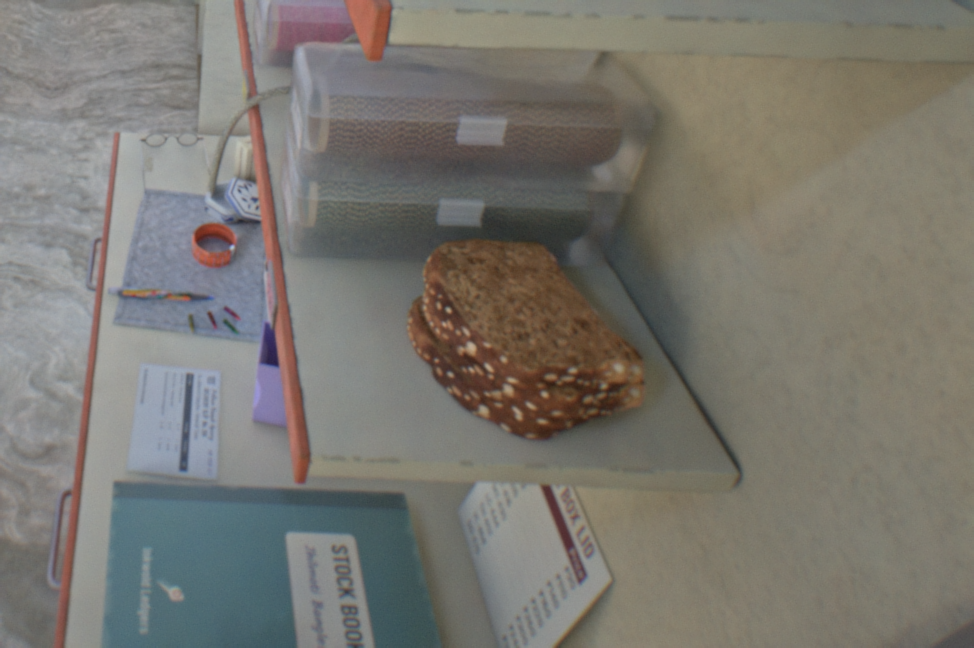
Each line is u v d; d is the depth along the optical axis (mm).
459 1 385
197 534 867
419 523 906
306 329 623
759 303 524
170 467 954
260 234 1293
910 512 415
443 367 584
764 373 517
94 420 1007
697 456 539
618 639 667
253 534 868
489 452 538
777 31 378
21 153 2874
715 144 571
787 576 493
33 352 2144
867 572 439
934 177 408
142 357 1089
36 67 3374
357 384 582
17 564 1686
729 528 544
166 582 825
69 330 2209
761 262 523
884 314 434
